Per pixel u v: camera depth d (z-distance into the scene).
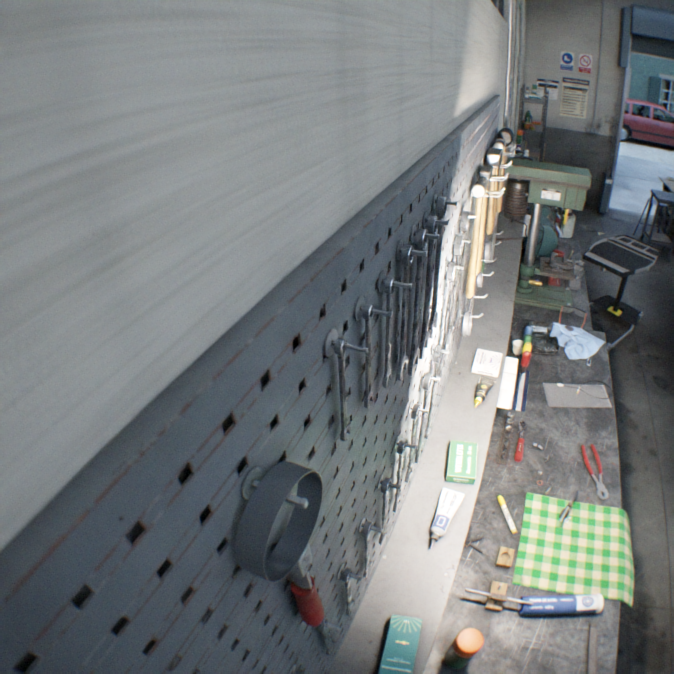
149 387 0.183
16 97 0.102
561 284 2.568
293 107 0.259
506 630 0.870
